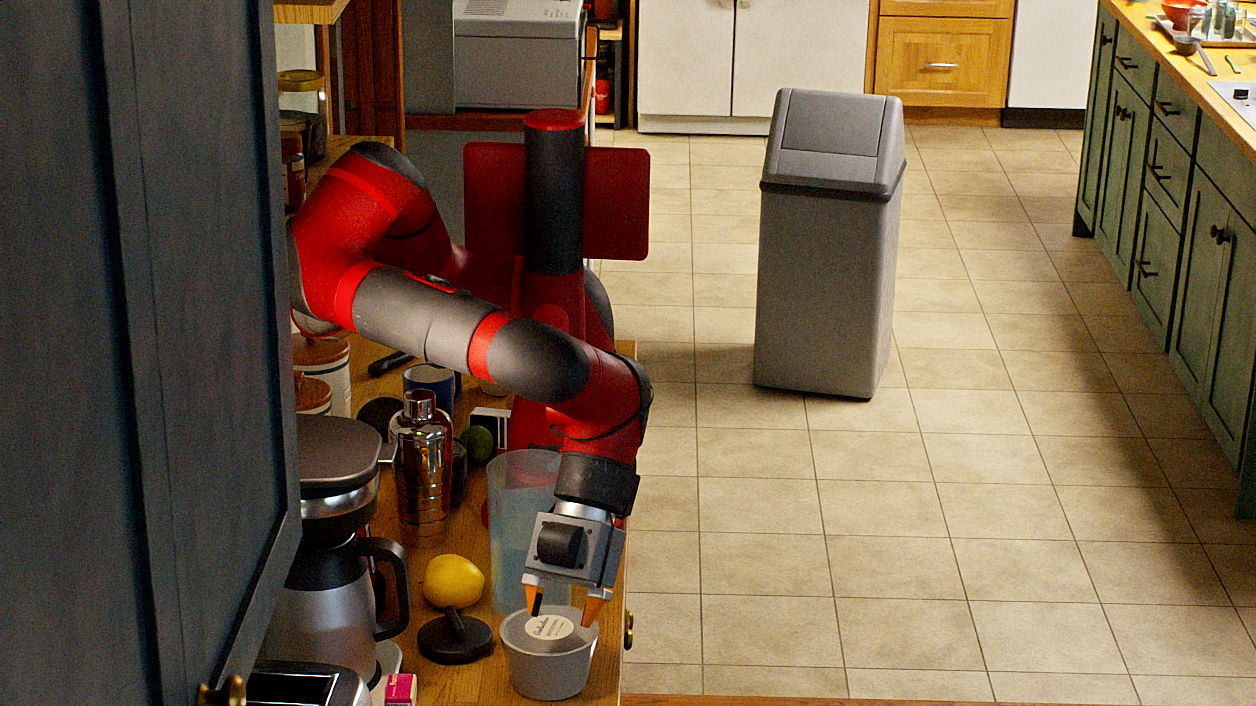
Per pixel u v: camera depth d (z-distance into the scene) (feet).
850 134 17.325
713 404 17.853
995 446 17.145
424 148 15.881
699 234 22.258
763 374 18.095
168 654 4.281
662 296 20.393
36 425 3.409
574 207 8.603
